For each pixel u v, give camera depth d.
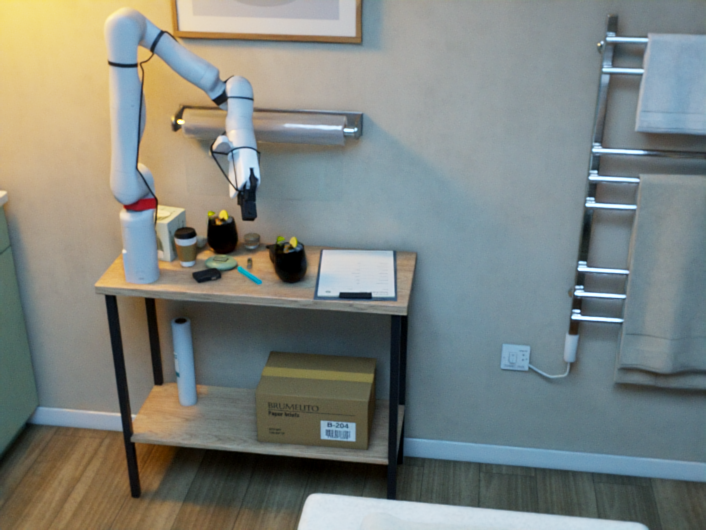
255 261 2.736
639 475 3.051
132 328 3.080
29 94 2.757
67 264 3.003
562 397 2.972
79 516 2.873
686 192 2.504
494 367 2.957
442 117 2.618
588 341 2.870
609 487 3.003
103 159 2.819
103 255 2.970
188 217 2.867
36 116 2.786
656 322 2.683
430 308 2.894
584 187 2.652
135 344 3.107
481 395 3.010
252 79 2.644
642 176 2.516
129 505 2.919
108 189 2.862
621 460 3.034
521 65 2.523
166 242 2.705
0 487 2.995
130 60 2.303
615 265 2.746
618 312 2.812
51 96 2.751
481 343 2.925
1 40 2.694
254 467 3.090
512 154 2.638
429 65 2.557
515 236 2.748
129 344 3.110
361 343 2.985
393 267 2.696
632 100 2.525
